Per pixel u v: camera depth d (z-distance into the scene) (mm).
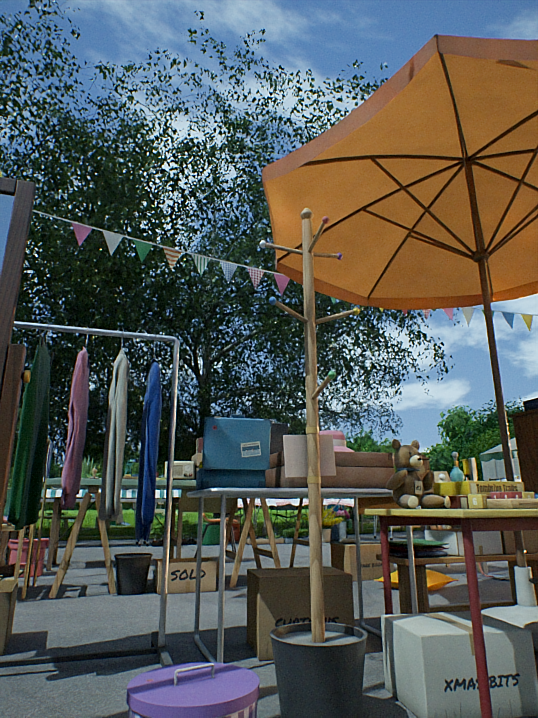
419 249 3569
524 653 1453
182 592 3465
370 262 3609
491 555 2539
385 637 1643
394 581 3556
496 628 1495
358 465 2287
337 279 3641
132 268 9807
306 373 1637
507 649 1449
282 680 1342
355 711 1315
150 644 2182
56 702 1536
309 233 1771
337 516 8610
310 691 1290
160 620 1969
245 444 2198
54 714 1447
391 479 1757
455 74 2079
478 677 1313
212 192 10581
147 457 1901
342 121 2098
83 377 1959
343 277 3644
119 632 2395
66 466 1798
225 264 5203
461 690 1394
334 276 3604
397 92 1876
